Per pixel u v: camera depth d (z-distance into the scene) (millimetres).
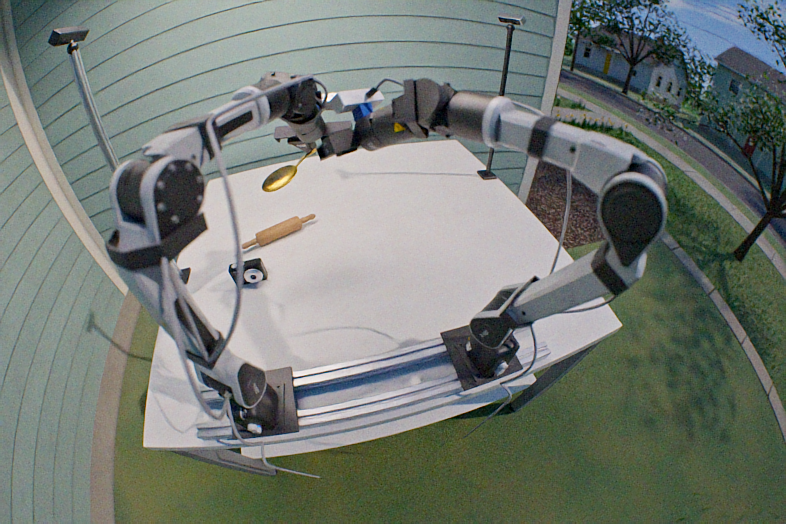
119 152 889
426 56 1026
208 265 748
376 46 956
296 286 694
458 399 512
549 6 873
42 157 657
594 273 251
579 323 601
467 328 568
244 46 812
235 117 259
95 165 864
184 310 221
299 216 887
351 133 392
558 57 1085
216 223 883
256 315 635
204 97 899
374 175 1050
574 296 284
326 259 755
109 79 650
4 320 429
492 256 756
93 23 440
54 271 782
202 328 275
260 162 1200
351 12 826
